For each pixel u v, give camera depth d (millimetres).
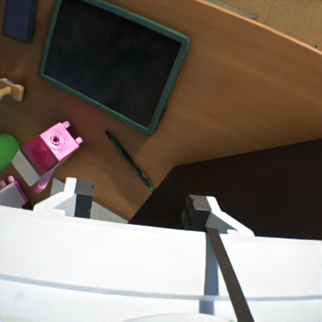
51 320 92
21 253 110
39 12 598
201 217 182
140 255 124
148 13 529
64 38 585
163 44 527
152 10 525
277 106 513
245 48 497
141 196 673
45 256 112
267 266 132
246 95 525
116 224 138
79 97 619
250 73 510
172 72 538
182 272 120
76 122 663
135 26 532
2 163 696
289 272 131
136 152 639
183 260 126
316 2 1053
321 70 467
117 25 541
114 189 691
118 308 102
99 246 123
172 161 618
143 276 114
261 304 116
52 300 99
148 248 128
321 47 1108
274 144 538
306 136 513
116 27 543
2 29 627
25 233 119
